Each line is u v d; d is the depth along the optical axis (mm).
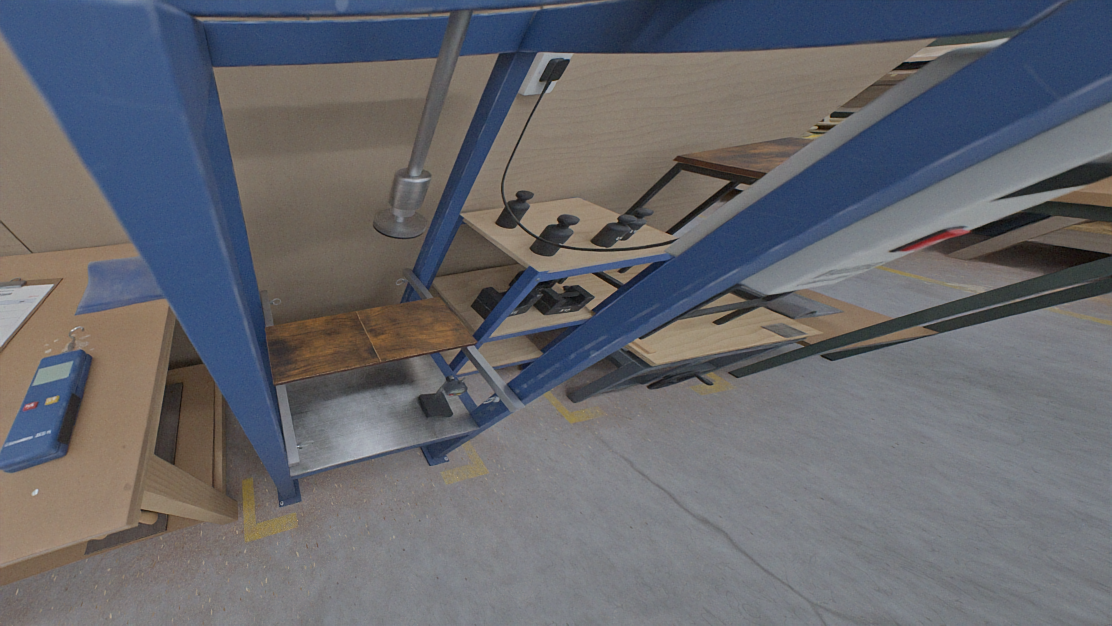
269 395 369
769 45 310
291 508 1008
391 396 871
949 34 254
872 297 1747
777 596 892
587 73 752
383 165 804
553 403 1284
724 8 330
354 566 902
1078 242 1789
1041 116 240
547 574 895
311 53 462
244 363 258
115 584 886
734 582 905
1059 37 233
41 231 734
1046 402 1329
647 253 797
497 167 897
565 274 786
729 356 1261
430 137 386
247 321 223
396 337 759
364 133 727
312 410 841
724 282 360
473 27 488
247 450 1148
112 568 911
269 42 441
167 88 103
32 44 90
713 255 354
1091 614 927
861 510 1045
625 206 1183
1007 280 1823
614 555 931
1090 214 899
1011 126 243
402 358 718
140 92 103
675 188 1170
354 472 1087
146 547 943
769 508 1034
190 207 137
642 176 1077
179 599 859
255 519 988
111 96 102
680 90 855
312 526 972
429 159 823
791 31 300
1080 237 1785
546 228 767
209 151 532
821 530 1001
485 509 1006
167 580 888
